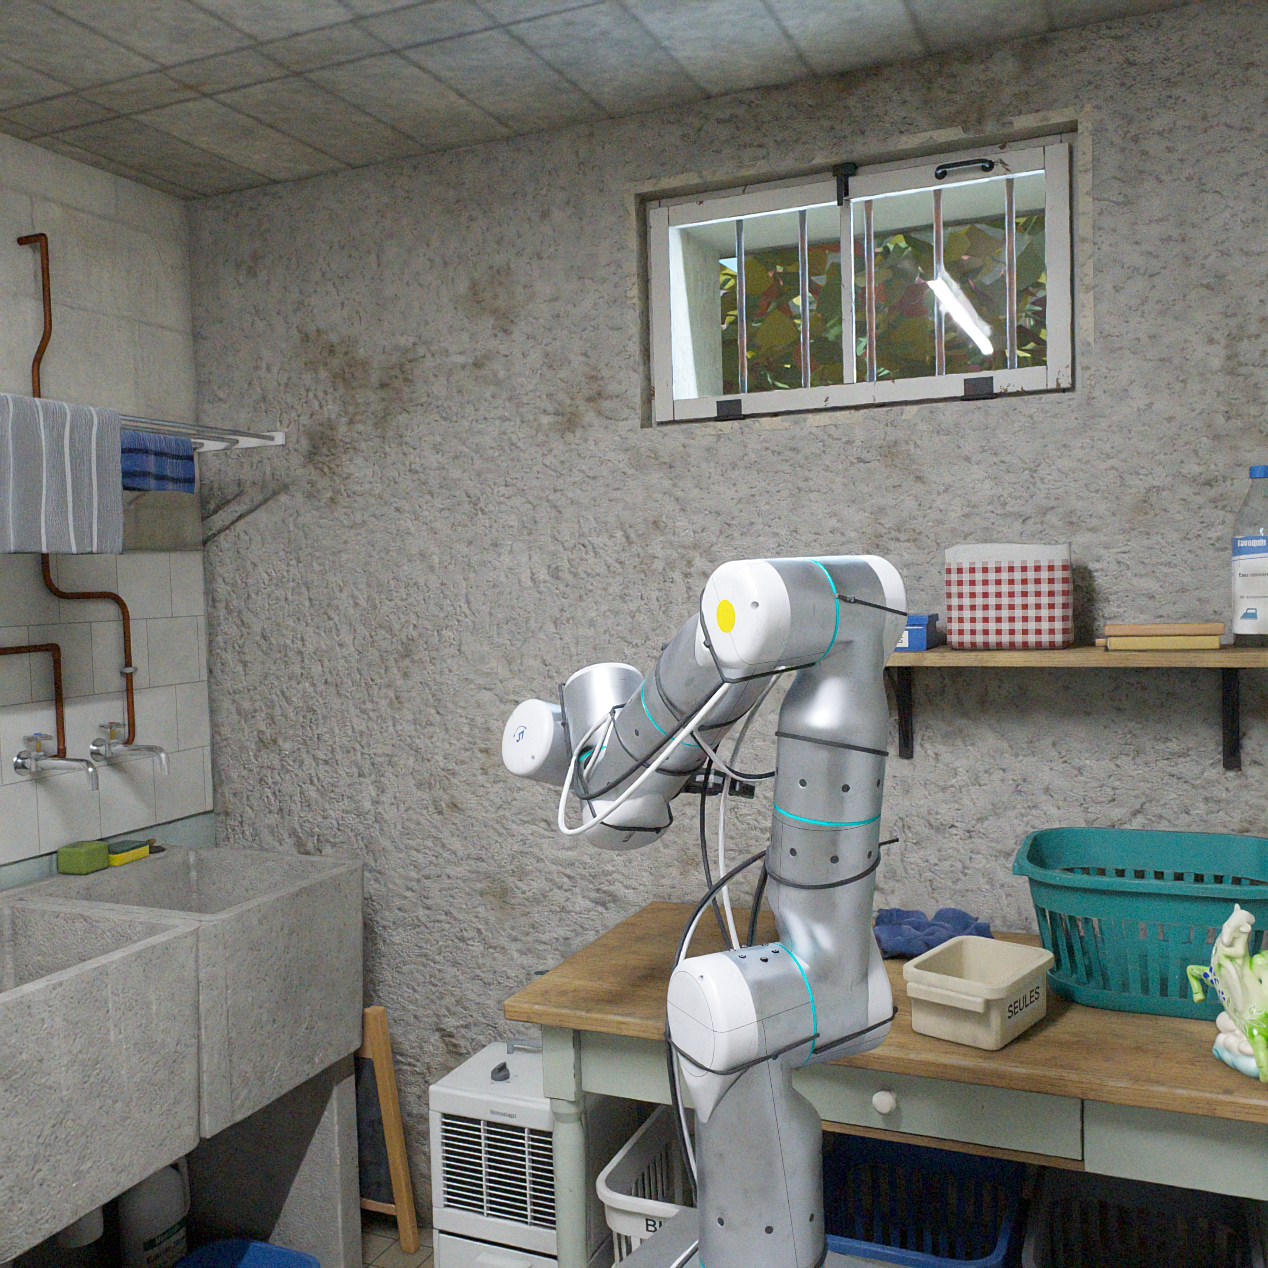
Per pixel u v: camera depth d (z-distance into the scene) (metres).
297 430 2.654
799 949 1.169
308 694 2.686
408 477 2.548
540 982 1.902
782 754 1.139
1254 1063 1.475
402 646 2.579
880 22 1.945
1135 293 1.968
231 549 2.745
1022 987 1.630
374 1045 2.453
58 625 2.401
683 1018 1.163
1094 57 1.974
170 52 1.979
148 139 2.358
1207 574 1.947
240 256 2.690
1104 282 1.986
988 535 2.080
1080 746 2.040
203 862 2.559
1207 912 1.632
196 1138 1.995
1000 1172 1.941
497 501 2.461
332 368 2.610
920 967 1.674
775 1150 1.126
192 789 2.732
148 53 1.980
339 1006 2.337
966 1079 1.549
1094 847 1.978
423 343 2.518
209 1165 2.533
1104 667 2.017
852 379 2.195
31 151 2.363
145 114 2.234
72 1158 1.761
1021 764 2.078
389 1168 2.518
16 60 1.992
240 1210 2.506
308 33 1.925
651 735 1.250
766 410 2.261
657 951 2.041
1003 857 2.098
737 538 2.262
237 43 1.953
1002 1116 1.591
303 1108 2.424
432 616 2.545
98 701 2.491
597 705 1.418
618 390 2.340
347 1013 2.362
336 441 2.615
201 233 2.733
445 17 1.884
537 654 2.445
